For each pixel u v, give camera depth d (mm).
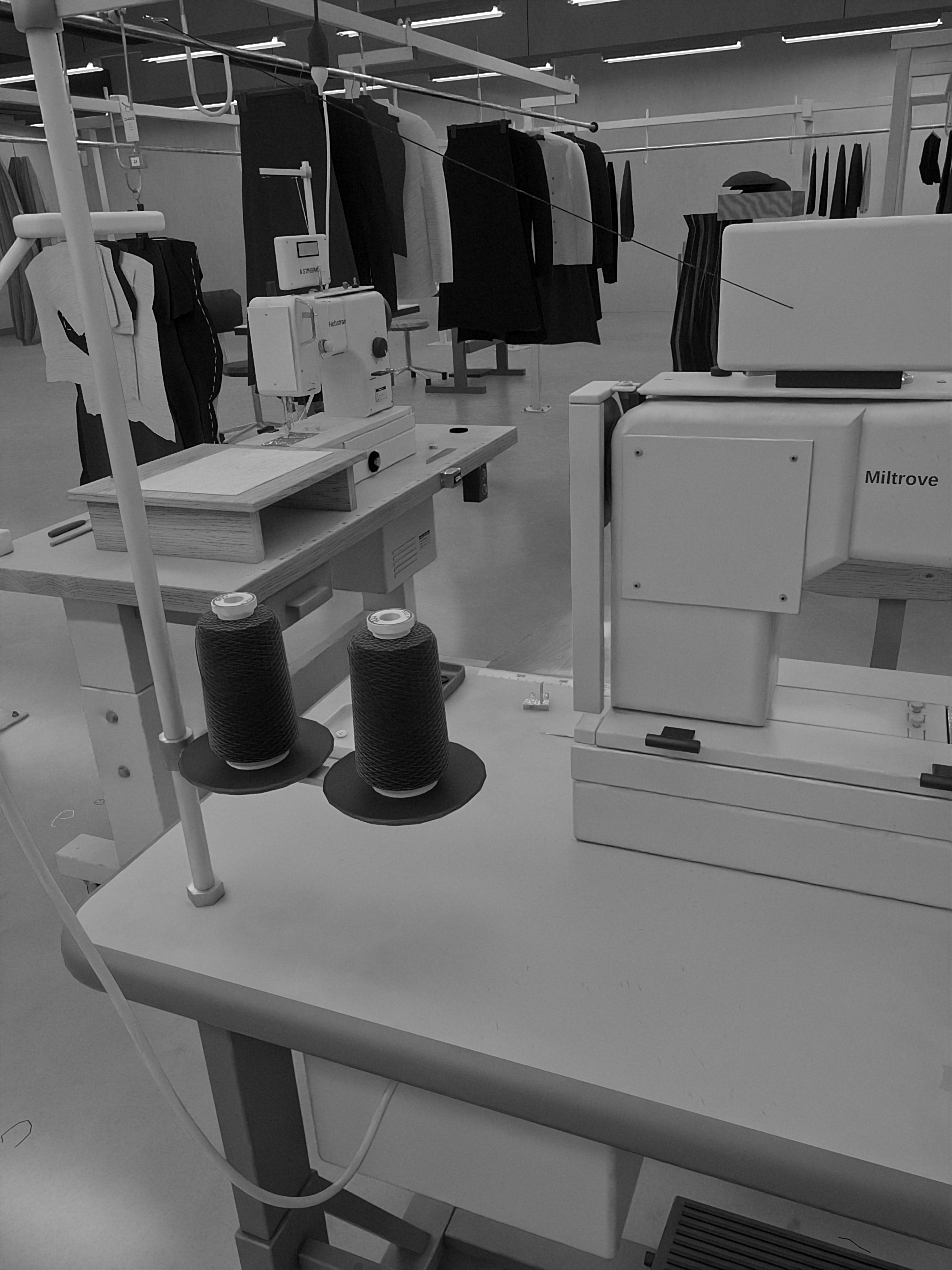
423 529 2395
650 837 779
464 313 4902
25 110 14682
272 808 879
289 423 1900
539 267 4783
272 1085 858
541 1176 788
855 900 724
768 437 664
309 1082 857
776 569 694
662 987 653
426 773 614
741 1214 1327
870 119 11468
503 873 775
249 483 1570
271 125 3146
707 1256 1164
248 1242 885
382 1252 1303
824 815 714
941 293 612
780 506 676
